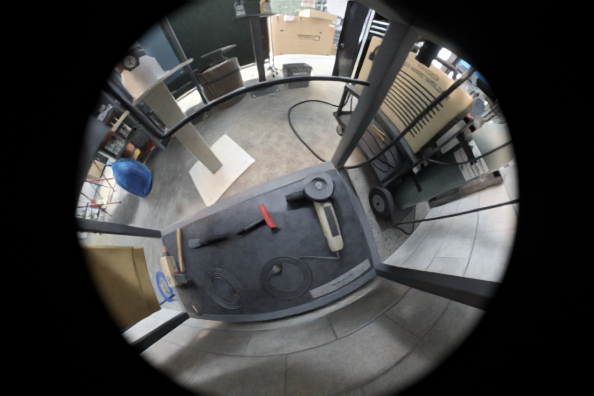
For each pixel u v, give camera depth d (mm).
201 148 562
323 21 894
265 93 1107
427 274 178
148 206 705
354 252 501
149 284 243
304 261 490
